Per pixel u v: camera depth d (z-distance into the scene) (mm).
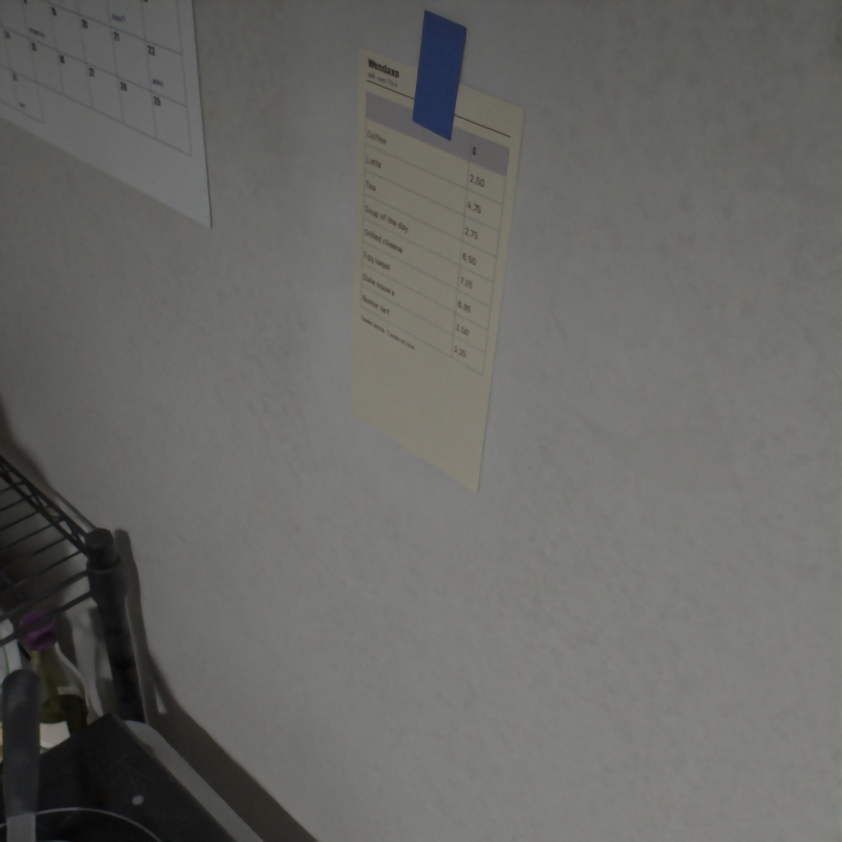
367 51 473
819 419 387
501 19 414
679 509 455
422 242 500
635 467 463
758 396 402
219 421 727
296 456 671
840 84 331
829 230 354
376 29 464
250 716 917
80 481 975
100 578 918
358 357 576
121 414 842
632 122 391
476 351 505
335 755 823
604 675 540
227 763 1011
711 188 379
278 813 968
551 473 504
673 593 479
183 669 989
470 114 445
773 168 359
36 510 1020
